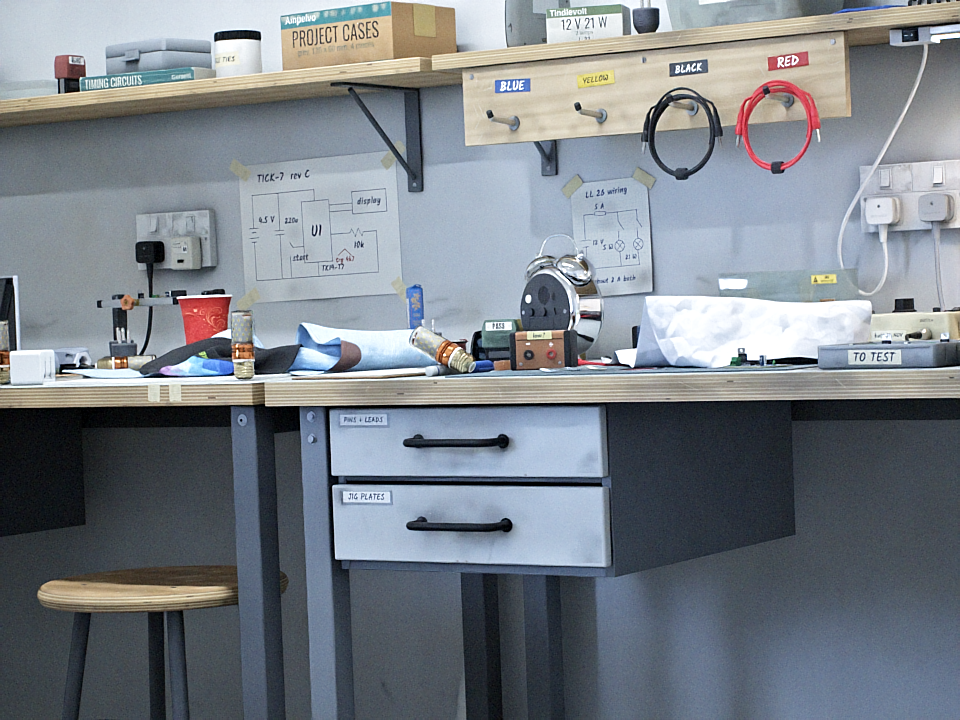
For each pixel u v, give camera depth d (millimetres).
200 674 3933
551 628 3497
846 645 3330
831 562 3337
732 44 3149
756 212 3377
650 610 3490
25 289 4102
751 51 3135
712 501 3068
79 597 3146
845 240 3308
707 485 3057
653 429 2945
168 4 3915
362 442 3024
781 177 3355
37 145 4075
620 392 2789
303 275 3791
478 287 3624
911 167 3237
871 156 3284
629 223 3481
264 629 3115
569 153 3532
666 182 3450
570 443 2865
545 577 3488
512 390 2866
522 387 2858
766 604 3392
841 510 3327
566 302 3202
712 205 3413
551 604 3498
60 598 3168
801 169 3339
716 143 3406
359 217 3731
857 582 3318
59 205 4054
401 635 3721
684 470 3008
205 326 3549
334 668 3063
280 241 3813
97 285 4017
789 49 3107
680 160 3437
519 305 3587
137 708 4006
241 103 3812
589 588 3542
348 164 3739
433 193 3659
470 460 2940
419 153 3663
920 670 3274
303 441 3074
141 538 3988
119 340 3627
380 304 3718
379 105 3705
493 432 2921
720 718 3437
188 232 3891
